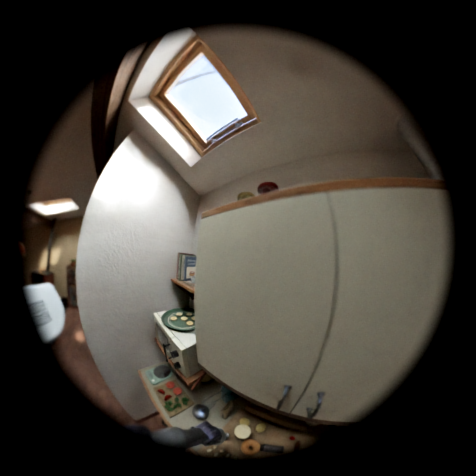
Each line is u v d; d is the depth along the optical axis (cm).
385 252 10.0
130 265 54.2
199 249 39.7
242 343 23.3
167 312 63.6
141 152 54.2
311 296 17.6
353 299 12.6
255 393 15.8
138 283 57.1
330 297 15.4
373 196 12.0
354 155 32.8
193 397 28.0
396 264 8.0
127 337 39.4
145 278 62.0
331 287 15.7
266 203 27.1
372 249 11.9
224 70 22.2
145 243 64.6
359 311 11.1
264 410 20.7
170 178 79.9
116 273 45.4
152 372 36.7
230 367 23.1
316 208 19.8
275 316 20.7
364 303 10.9
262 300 23.3
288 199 23.8
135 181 55.4
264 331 21.2
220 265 32.4
